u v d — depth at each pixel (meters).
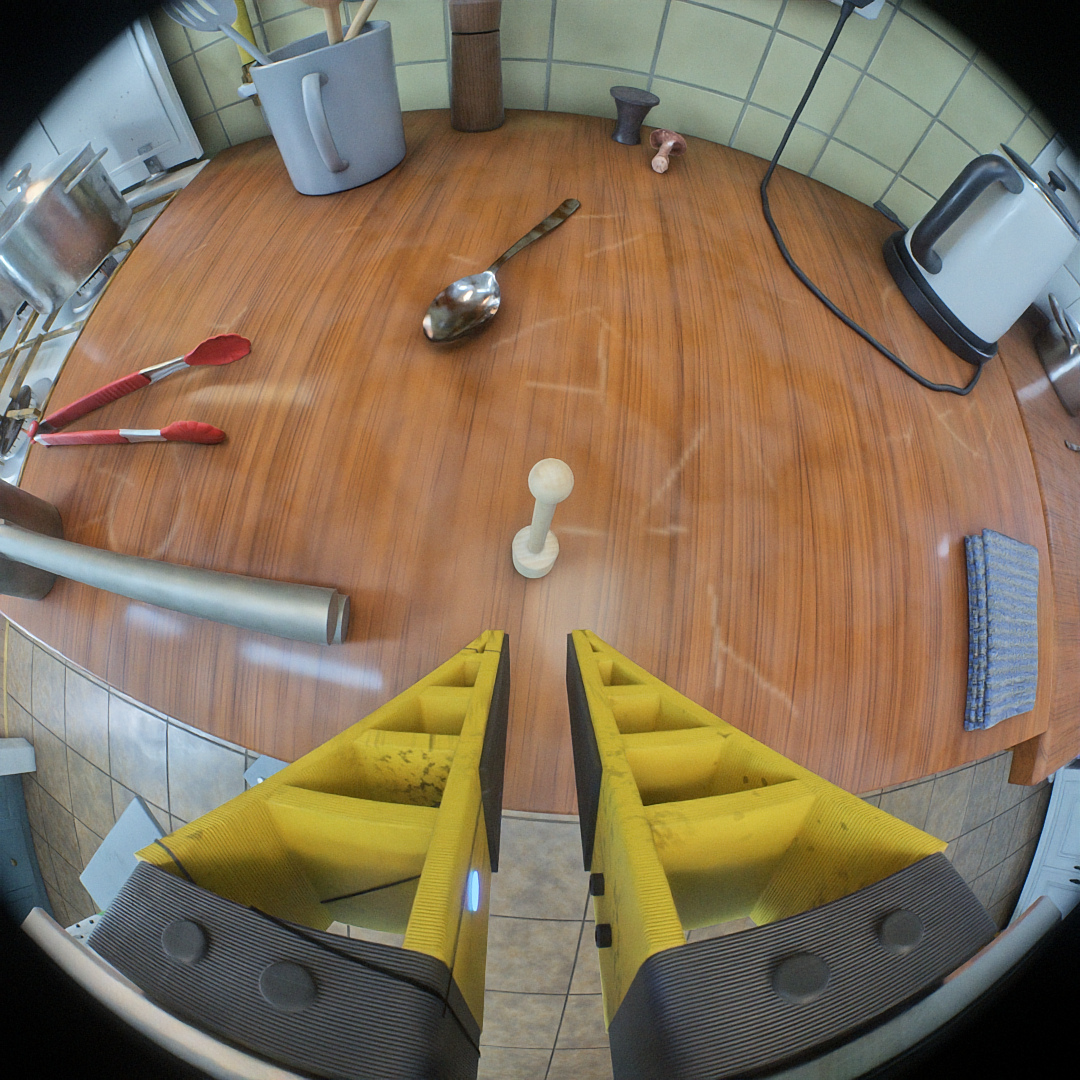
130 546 0.210
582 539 0.228
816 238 0.313
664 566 0.227
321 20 0.193
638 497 0.235
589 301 0.266
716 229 0.299
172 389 0.239
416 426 0.238
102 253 0.274
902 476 0.252
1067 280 0.242
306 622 0.159
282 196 0.294
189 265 0.271
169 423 0.232
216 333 0.251
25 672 0.905
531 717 0.205
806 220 0.321
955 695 0.215
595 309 0.265
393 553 0.221
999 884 0.851
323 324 0.254
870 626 0.224
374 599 0.215
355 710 0.201
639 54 0.258
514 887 0.941
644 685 0.067
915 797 1.016
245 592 0.155
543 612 0.218
